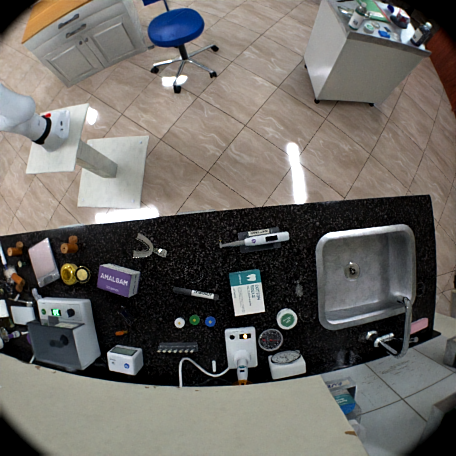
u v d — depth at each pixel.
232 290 0.739
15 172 1.799
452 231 1.589
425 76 1.682
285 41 1.753
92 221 1.726
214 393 0.183
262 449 0.108
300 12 1.773
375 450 0.292
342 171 1.667
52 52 1.320
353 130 1.681
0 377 0.151
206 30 1.793
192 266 0.794
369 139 1.671
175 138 1.733
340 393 0.473
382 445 0.298
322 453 0.093
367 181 1.654
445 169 1.624
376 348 0.745
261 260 0.786
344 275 0.935
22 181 1.787
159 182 1.718
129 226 0.811
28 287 0.818
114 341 0.790
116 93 1.786
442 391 0.374
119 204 1.709
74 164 1.033
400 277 0.843
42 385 0.164
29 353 0.801
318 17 1.155
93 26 1.287
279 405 0.155
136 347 0.785
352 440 0.097
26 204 1.769
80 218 1.732
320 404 0.146
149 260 0.801
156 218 0.809
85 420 0.128
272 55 1.747
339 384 0.494
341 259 0.939
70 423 0.119
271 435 0.121
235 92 1.737
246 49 1.760
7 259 0.831
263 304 0.733
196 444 0.116
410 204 0.772
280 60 1.741
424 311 0.742
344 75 1.284
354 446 0.091
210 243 0.796
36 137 0.889
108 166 1.596
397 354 0.555
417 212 0.768
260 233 0.783
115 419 0.137
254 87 1.733
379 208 0.777
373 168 1.657
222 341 0.775
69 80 1.736
